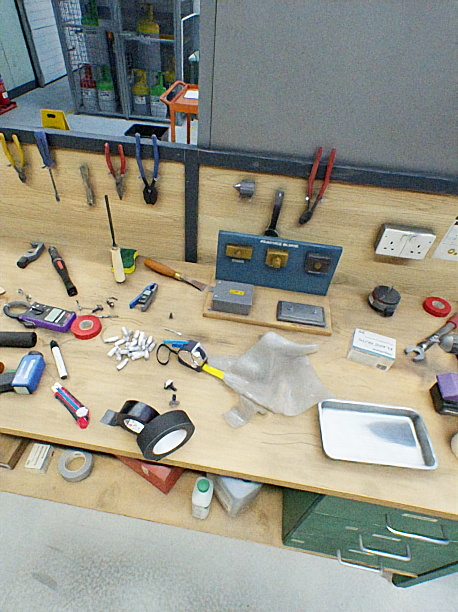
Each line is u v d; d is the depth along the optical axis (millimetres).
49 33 5859
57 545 1394
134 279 1174
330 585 1352
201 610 1280
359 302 1152
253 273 1121
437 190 979
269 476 747
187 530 1453
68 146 1063
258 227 1165
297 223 1132
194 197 1115
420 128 901
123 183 1132
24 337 926
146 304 1071
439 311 1114
